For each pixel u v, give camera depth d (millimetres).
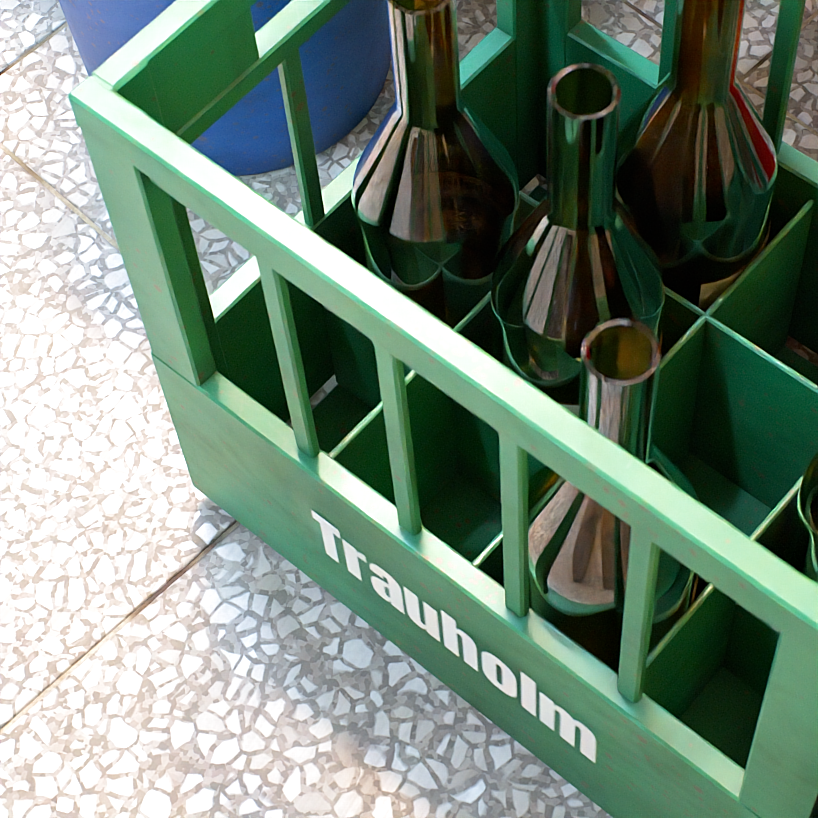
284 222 679
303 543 909
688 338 865
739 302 894
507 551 749
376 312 659
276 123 1038
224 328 880
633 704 771
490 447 923
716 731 901
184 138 768
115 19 971
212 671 932
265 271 717
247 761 909
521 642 794
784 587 601
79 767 912
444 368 651
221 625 945
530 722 861
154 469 989
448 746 909
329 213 897
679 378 889
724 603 838
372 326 668
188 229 807
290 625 943
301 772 905
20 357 1027
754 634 865
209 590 954
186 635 942
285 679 929
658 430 910
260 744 913
